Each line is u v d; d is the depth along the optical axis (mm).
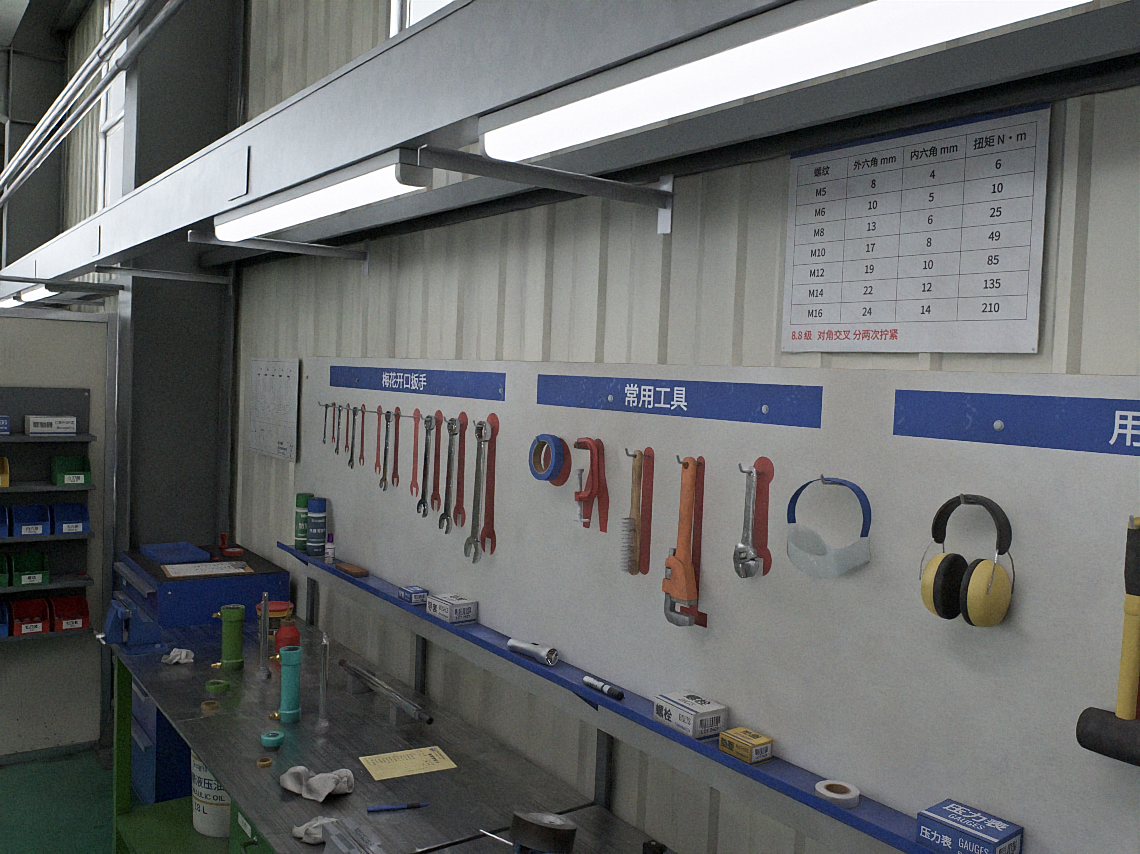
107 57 4076
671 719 1874
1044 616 1381
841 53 1001
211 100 4483
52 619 4172
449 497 2706
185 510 4523
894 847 1451
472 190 2472
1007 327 1464
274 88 4192
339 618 3560
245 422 4463
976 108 1506
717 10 1107
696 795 2029
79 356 4290
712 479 1929
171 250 4419
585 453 2269
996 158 1479
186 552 4124
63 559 4288
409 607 2752
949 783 1499
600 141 2289
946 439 1510
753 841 1896
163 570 3765
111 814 3791
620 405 2165
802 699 1738
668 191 1963
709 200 2014
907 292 1606
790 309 1810
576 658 2290
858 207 1687
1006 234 1466
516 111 1472
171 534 4492
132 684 3766
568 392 2325
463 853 1976
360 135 1909
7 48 8208
